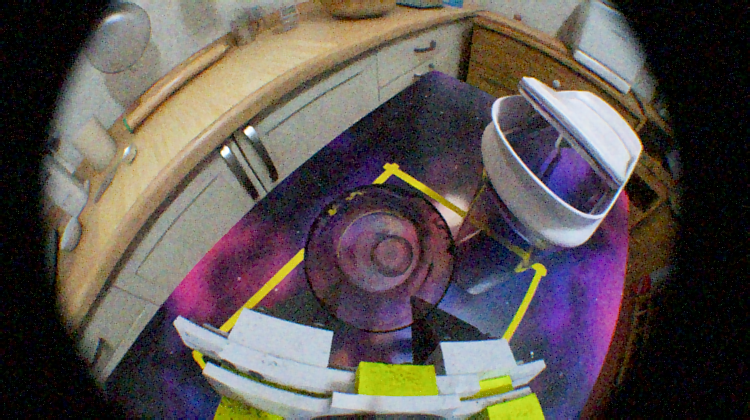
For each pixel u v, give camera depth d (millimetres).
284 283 317
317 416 59
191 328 80
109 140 337
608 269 246
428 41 656
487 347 92
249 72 402
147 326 269
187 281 323
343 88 525
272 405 59
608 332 186
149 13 286
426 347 110
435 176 392
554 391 170
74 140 226
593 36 339
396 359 251
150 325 271
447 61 843
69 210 232
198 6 398
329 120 554
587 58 418
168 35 387
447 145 428
